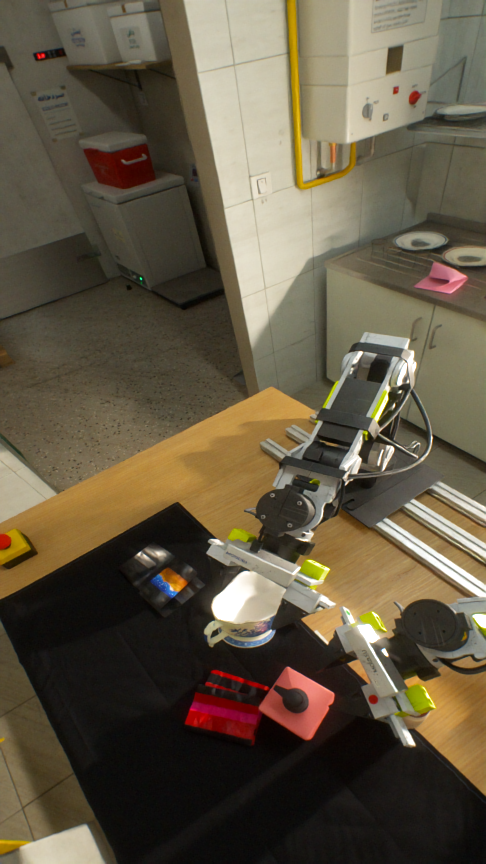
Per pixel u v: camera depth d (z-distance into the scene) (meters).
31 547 0.995
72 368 2.938
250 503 1.039
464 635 0.504
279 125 1.417
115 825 0.652
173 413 2.498
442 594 0.839
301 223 1.725
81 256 3.530
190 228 3.365
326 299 2.105
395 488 0.981
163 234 3.281
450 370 1.700
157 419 2.477
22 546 0.967
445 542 0.913
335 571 0.896
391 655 0.569
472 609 0.533
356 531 0.954
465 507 0.933
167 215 3.201
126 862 0.623
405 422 2.242
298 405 1.260
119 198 2.949
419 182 1.919
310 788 0.659
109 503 1.088
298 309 2.046
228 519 1.014
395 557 0.902
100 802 0.673
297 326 2.123
